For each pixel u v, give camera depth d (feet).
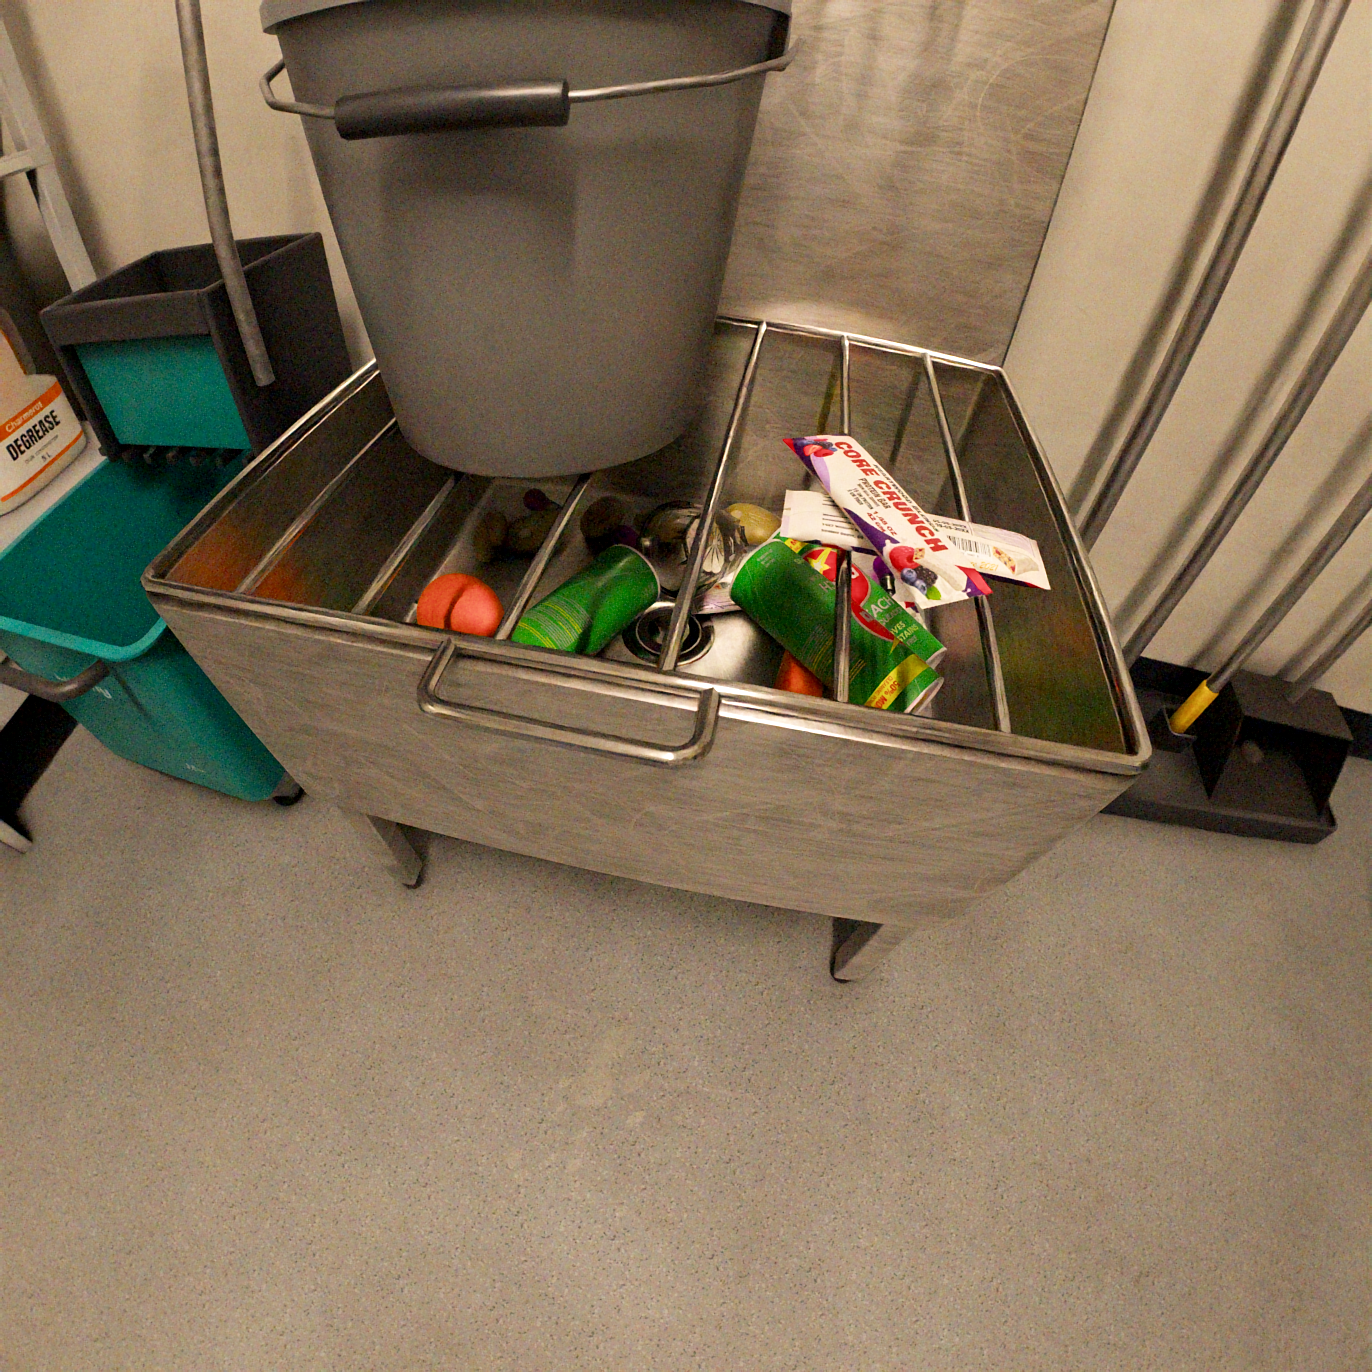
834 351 1.898
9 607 1.630
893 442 2.081
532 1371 1.277
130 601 2.157
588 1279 1.460
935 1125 1.774
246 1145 1.570
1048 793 0.930
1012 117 1.298
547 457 1.158
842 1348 1.349
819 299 1.817
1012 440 1.617
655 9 0.607
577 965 2.075
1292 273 1.408
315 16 0.569
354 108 0.601
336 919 2.090
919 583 0.956
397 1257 1.438
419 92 0.599
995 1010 2.016
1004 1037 1.954
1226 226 1.204
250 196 1.824
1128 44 1.128
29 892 1.954
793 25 1.243
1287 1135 1.641
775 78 1.357
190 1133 1.556
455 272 0.856
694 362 1.193
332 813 2.352
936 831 1.080
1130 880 2.339
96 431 1.774
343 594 1.653
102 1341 1.102
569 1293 1.430
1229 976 2.059
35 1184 1.330
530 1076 1.831
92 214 1.861
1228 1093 1.768
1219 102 1.153
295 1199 1.495
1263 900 2.268
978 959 2.136
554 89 0.603
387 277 0.892
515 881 2.249
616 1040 1.925
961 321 1.768
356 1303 1.334
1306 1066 1.797
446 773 1.267
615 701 0.950
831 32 1.240
